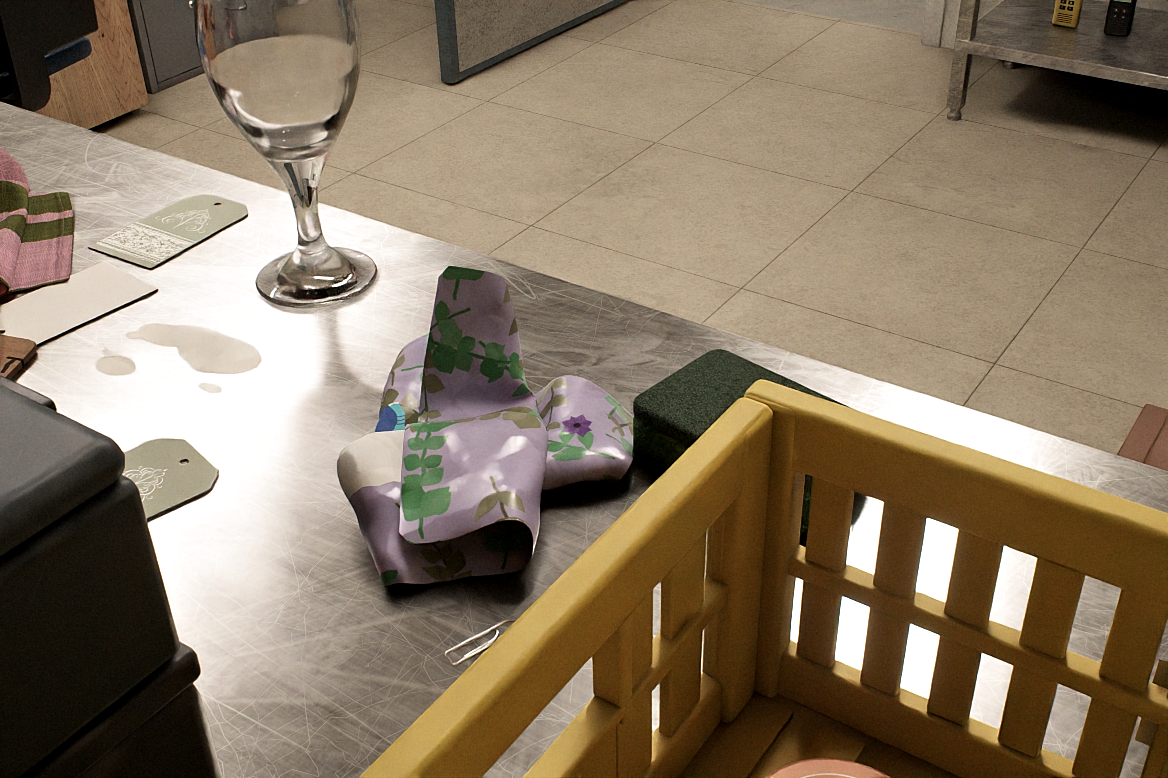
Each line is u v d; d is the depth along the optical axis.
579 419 0.608
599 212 2.827
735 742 0.462
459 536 0.563
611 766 0.399
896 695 0.449
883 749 0.461
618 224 2.779
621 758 0.404
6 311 0.741
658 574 0.372
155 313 0.738
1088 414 2.179
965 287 2.531
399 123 3.252
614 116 3.259
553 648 0.331
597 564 0.349
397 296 0.748
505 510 0.538
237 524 0.585
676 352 0.693
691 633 0.415
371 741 0.481
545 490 0.598
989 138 3.102
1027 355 2.329
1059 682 0.401
